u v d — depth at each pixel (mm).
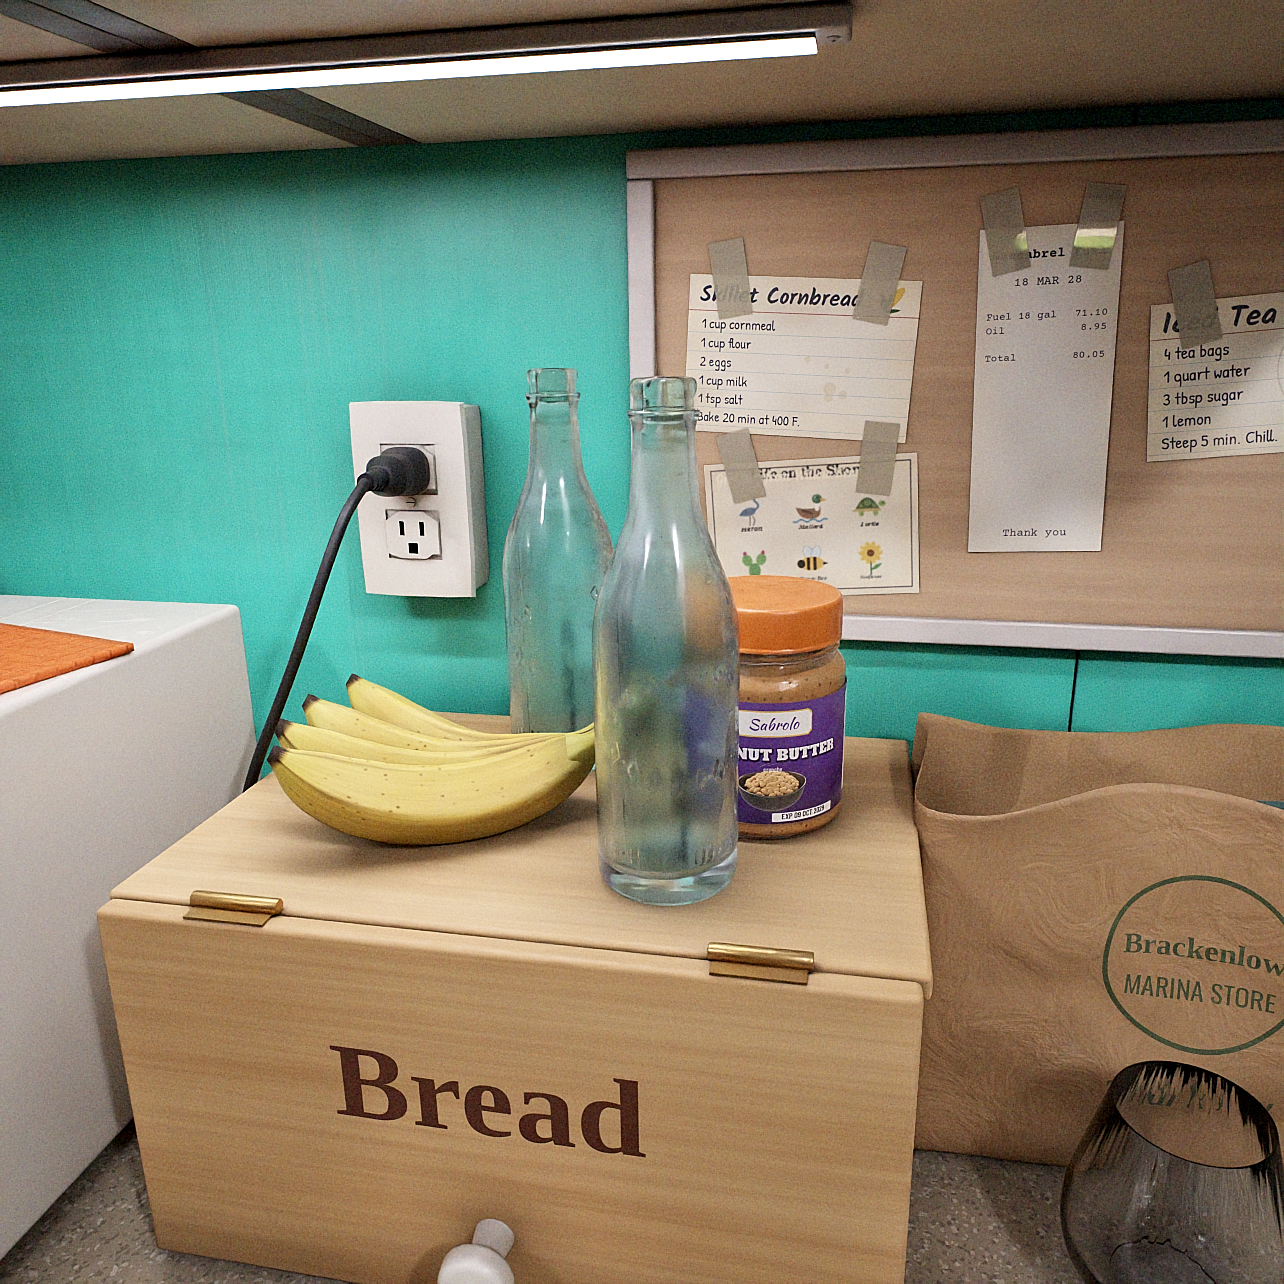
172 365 656
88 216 640
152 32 369
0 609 620
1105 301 532
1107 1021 506
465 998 408
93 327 660
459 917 423
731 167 546
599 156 571
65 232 645
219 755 612
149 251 638
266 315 635
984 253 537
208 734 601
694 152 547
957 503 575
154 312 649
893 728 629
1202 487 548
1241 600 560
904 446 572
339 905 433
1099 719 603
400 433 602
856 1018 376
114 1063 534
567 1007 400
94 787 511
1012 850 488
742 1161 404
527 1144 422
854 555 594
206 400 658
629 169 556
